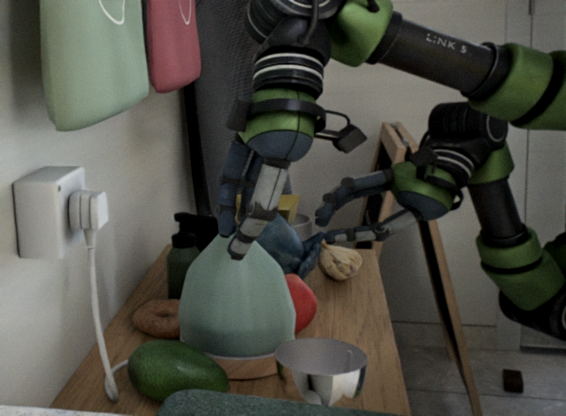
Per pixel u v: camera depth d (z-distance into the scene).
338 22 0.654
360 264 1.072
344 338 0.876
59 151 0.789
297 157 0.620
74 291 0.829
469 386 1.629
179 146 1.429
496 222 0.992
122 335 0.914
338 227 2.143
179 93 1.436
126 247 1.045
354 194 0.939
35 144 0.724
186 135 1.502
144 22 1.166
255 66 0.651
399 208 2.092
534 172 1.993
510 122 0.706
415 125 2.041
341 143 0.664
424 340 2.136
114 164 0.992
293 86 0.630
